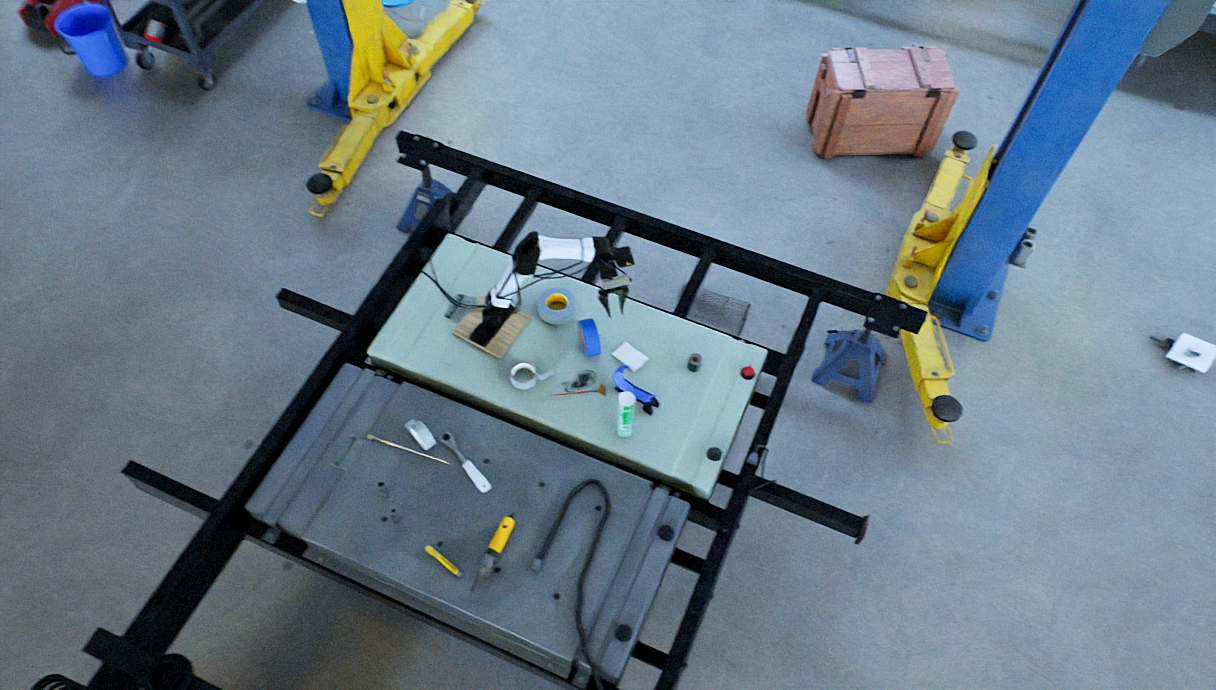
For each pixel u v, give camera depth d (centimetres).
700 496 300.1
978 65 493.8
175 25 467.1
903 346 393.3
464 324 324.6
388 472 294.1
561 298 330.5
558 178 442.4
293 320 394.1
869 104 424.6
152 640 270.1
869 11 517.0
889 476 359.6
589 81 480.5
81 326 390.1
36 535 339.3
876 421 373.0
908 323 345.0
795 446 366.0
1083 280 415.0
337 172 423.7
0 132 451.4
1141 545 346.1
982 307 403.5
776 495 303.7
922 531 347.4
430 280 336.6
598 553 280.7
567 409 308.5
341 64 444.8
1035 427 373.0
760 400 328.9
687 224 428.2
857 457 363.9
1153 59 499.5
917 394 380.3
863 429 370.8
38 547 336.8
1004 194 343.4
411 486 291.6
